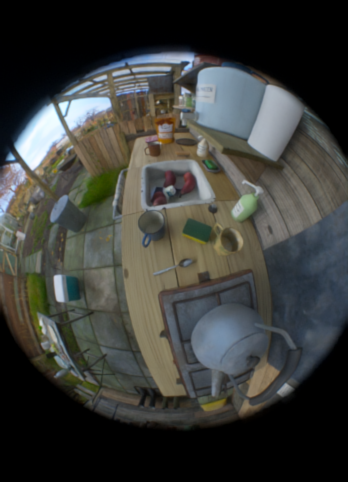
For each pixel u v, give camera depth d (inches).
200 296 9.80
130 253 14.97
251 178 12.18
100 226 54.82
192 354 7.83
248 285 10.38
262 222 14.27
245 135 6.94
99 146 43.37
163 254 14.95
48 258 47.13
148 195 21.34
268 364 6.16
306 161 3.18
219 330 5.46
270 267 13.14
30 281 32.58
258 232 15.75
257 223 15.56
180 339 8.12
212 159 22.73
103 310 40.16
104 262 48.30
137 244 15.39
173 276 14.02
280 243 10.82
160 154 23.31
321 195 3.06
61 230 54.94
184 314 9.61
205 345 5.14
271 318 11.01
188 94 10.83
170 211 17.11
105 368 24.77
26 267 40.38
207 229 14.75
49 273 43.36
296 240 7.90
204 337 5.67
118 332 36.79
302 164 3.94
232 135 7.67
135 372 27.13
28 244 50.56
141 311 12.41
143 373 27.41
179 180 25.79
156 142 20.62
